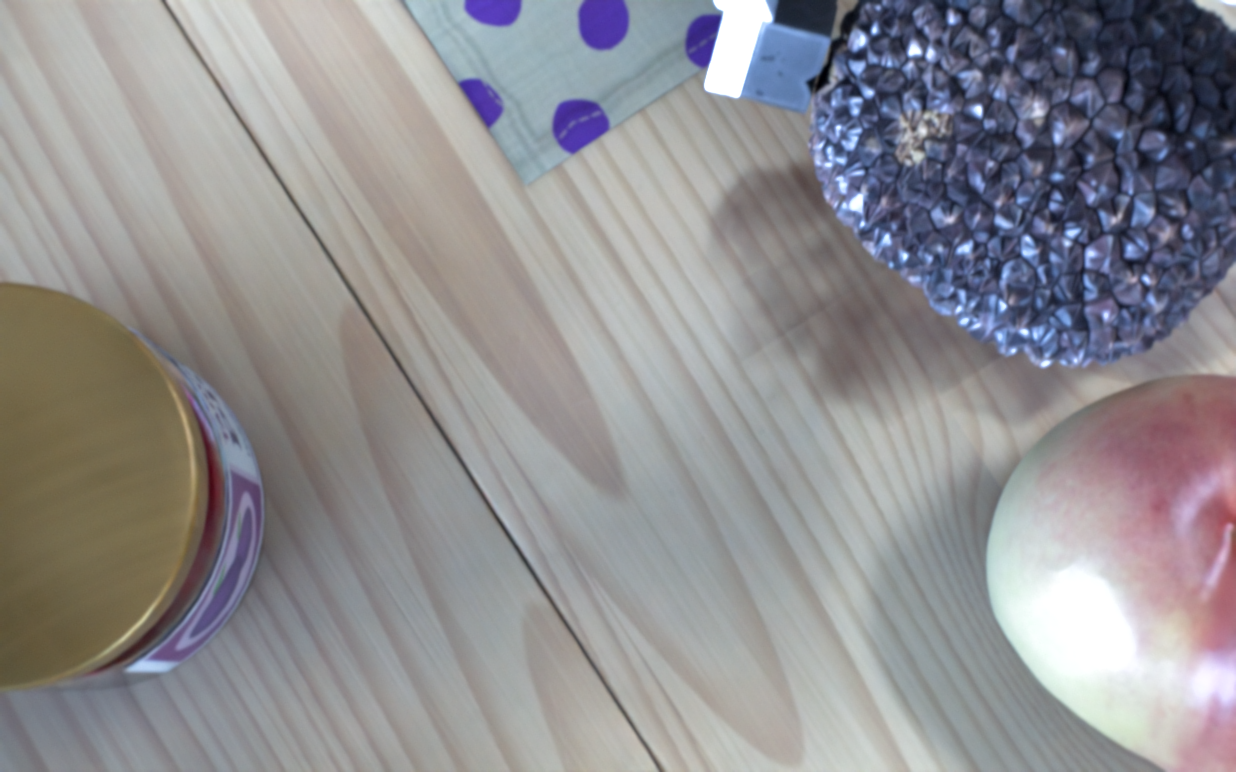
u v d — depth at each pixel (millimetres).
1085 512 484
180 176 555
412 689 543
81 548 449
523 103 557
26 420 451
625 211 555
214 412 493
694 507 548
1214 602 475
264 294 553
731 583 546
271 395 550
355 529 547
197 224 554
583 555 546
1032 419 550
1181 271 336
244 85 558
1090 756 542
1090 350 344
